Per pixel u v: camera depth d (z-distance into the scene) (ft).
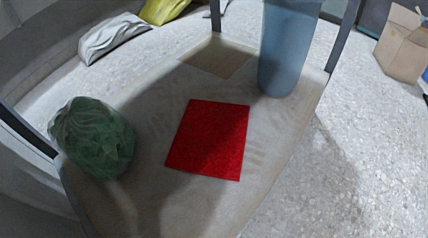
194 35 3.558
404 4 2.118
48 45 3.220
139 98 1.509
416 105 1.850
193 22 4.049
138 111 1.412
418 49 1.631
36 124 2.465
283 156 1.047
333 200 1.367
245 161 1.060
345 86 2.258
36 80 3.332
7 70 2.587
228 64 1.678
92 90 2.791
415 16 1.692
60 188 1.301
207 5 4.887
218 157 1.081
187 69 1.691
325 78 1.450
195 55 1.837
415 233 0.866
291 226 1.305
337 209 1.306
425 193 1.063
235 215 0.870
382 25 2.877
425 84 2.126
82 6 3.393
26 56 2.870
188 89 1.508
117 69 3.088
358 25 3.384
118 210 0.929
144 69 2.949
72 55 3.859
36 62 3.155
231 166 1.036
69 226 0.985
